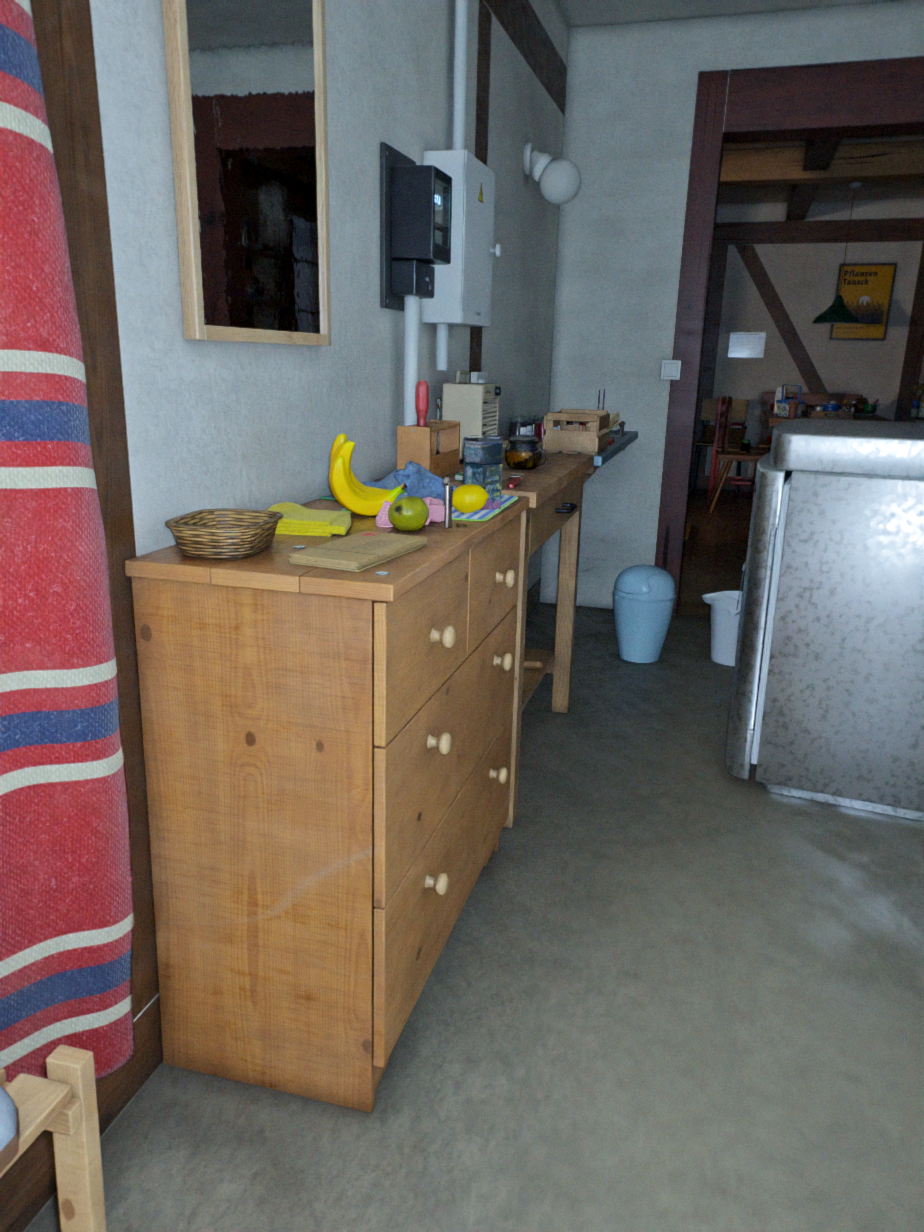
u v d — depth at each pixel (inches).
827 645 95.34
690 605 180.19
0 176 38.05
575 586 119.31
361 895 54.24
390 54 82.59
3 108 37.74
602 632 160.82
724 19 147.78
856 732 96.34
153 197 52.01
